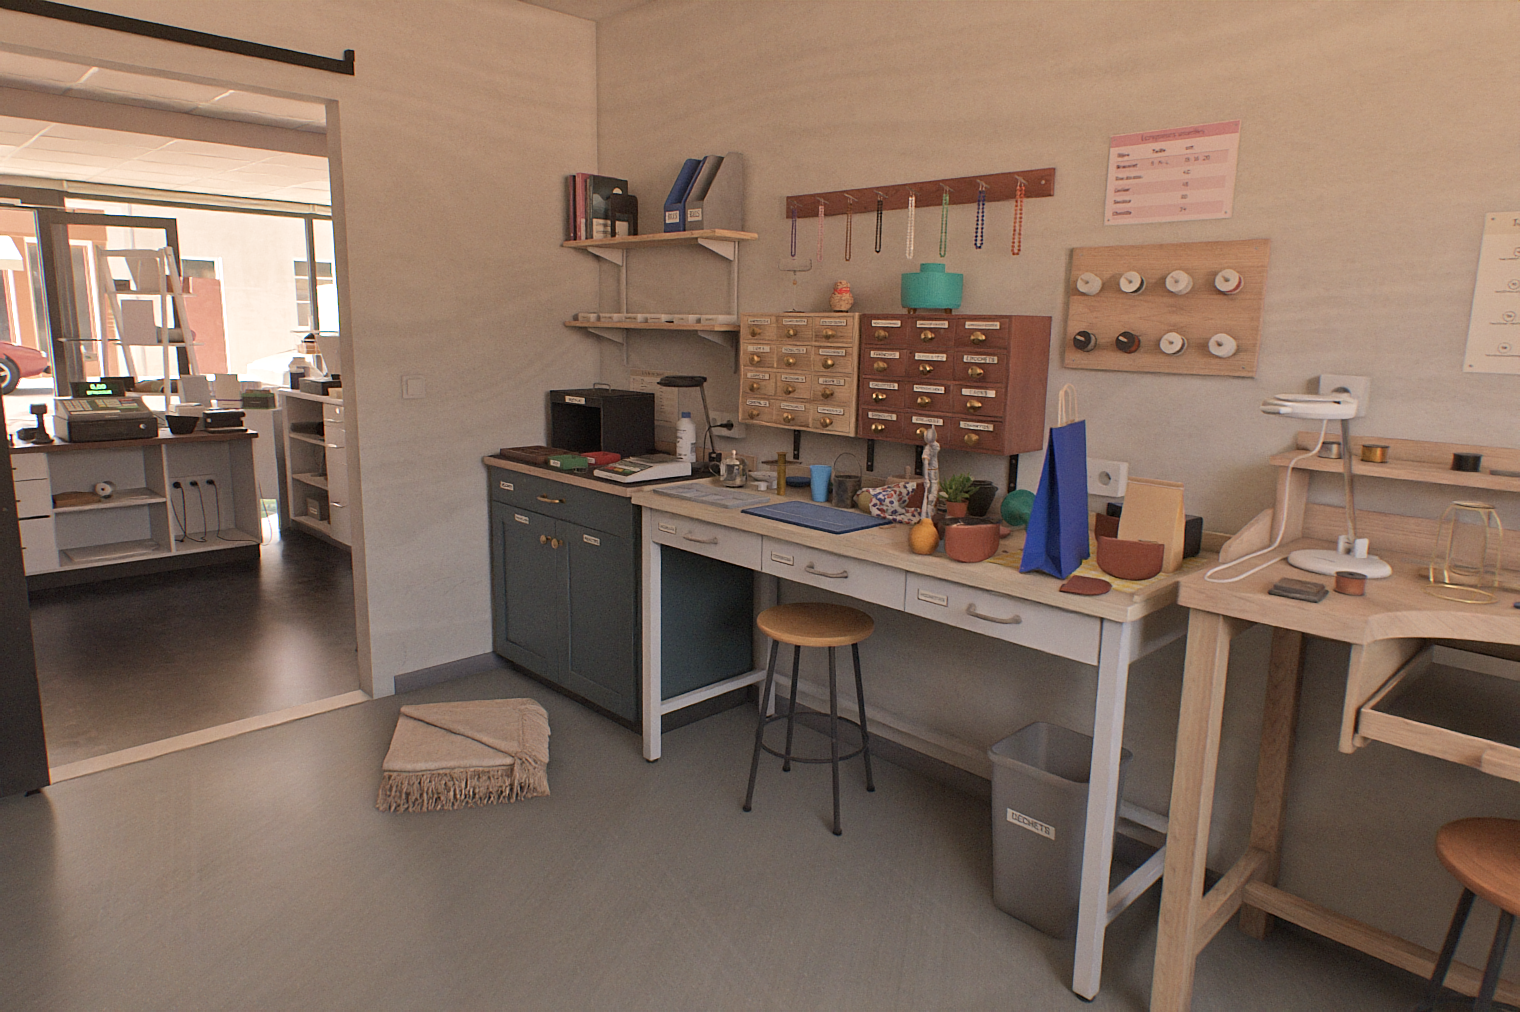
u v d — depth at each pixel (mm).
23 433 4756
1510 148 1778
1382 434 1975
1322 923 1926
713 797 2780
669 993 1970
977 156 2573
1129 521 2072
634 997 1956
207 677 3620
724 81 3226
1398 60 1885
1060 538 1945
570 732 3198
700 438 3522
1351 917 2121
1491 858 1522
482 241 3489
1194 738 1737
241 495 5497
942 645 2838
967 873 2420
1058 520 1948
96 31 2618
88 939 2107
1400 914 2051
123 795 2731
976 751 2715
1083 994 1966
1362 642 1506
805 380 2849
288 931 2145
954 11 2574
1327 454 1943
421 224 3322
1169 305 2236
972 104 2566
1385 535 1972
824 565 2353
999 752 2257
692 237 3130
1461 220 1842
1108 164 2316
